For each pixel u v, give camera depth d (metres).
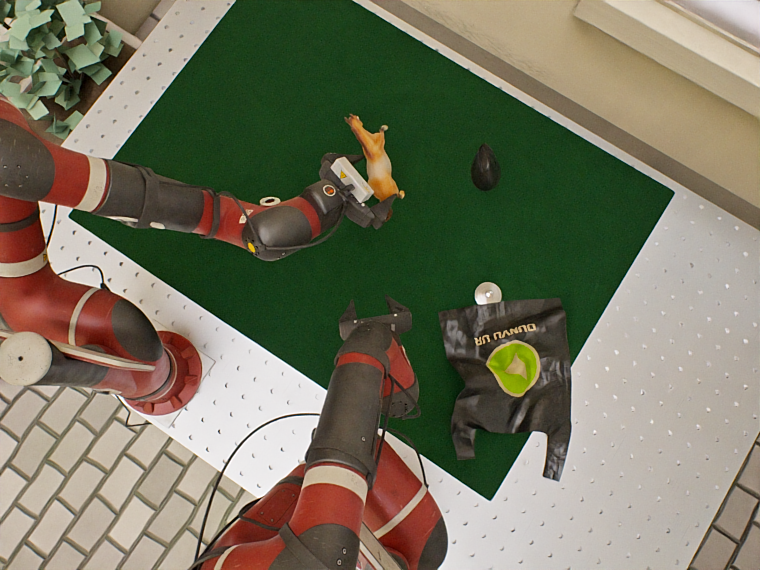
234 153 1.634
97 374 1.096
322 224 1.121
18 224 1.074
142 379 1.264
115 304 1.185
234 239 1.127
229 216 1.127
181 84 1.671
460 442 1.473
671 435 1.499
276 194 1.613
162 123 1.650
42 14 1.634
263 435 1.502
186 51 1.689
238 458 1.492
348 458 0.817
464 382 1.523
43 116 1.944
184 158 1.632
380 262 1.579
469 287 1.566
